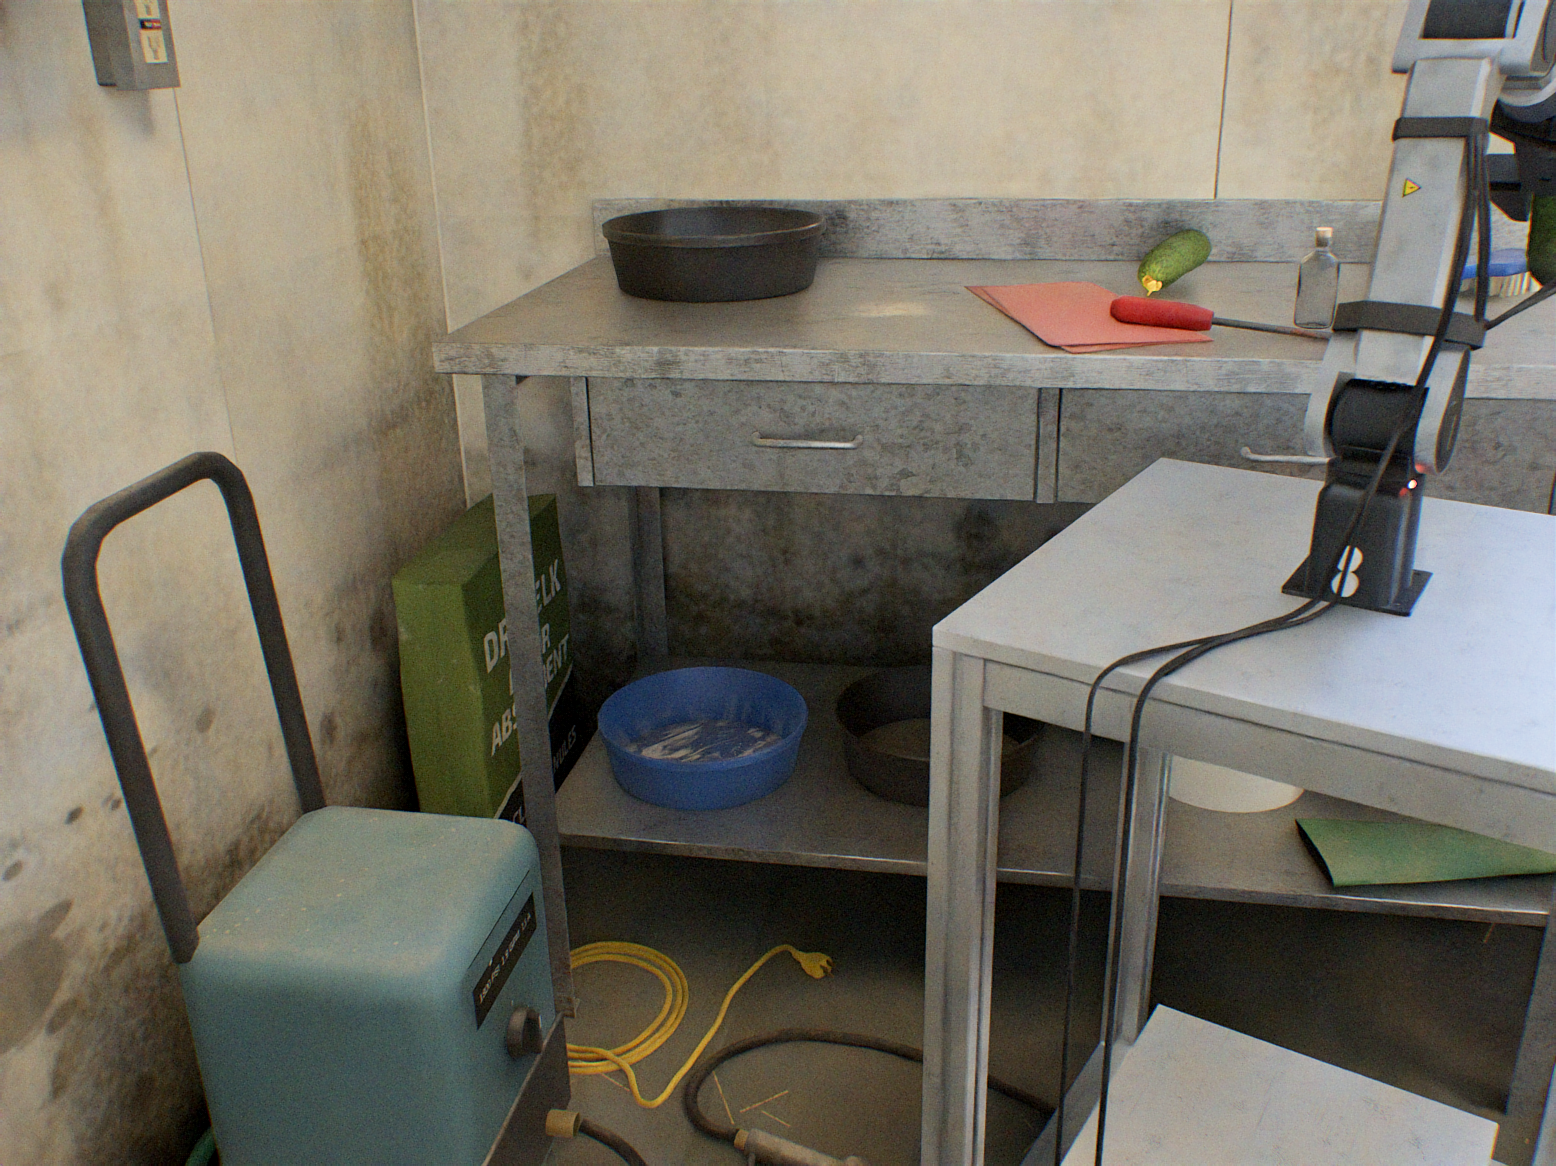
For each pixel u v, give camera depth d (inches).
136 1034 56.65
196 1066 61.01
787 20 73.72
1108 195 74.09
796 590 85.80
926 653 85.81
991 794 40.65
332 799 72.11
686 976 74.90
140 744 46.20
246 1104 50.34
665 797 69.49
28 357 48.77
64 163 50.07
